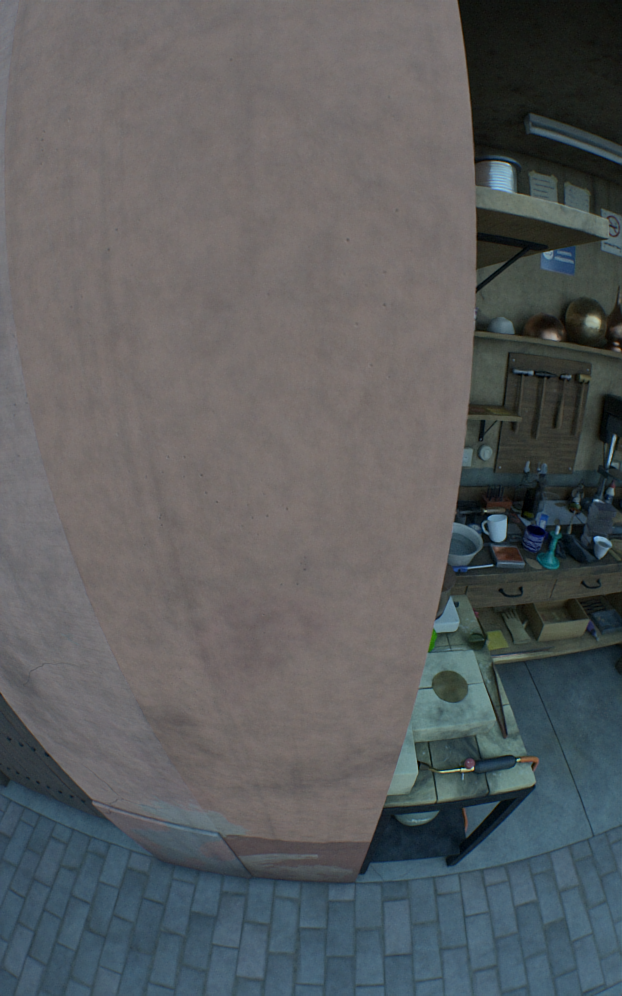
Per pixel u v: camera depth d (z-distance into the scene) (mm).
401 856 912
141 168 196
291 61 159
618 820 907
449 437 274
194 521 320
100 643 409
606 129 658
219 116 180
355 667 389
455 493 294
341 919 845
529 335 1272
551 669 1728
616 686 1511
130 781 621
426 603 345
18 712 558
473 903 822
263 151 193
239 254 226
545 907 723
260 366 260
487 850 993
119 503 318
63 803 1131
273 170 199
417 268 223
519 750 703
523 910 743
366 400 267
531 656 1573
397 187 199
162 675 423
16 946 533
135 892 879
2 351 257
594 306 1135
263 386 267
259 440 285
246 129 185
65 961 560
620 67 365
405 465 286
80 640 412
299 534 319
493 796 633
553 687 1622
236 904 894
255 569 338
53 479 311
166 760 541
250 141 189
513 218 245
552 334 1199
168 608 369
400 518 306
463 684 840
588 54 379
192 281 235
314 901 912
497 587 1307
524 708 1552
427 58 150
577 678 1632
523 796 646
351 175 198
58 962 546
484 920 753
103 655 420
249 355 257
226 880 975
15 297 236
